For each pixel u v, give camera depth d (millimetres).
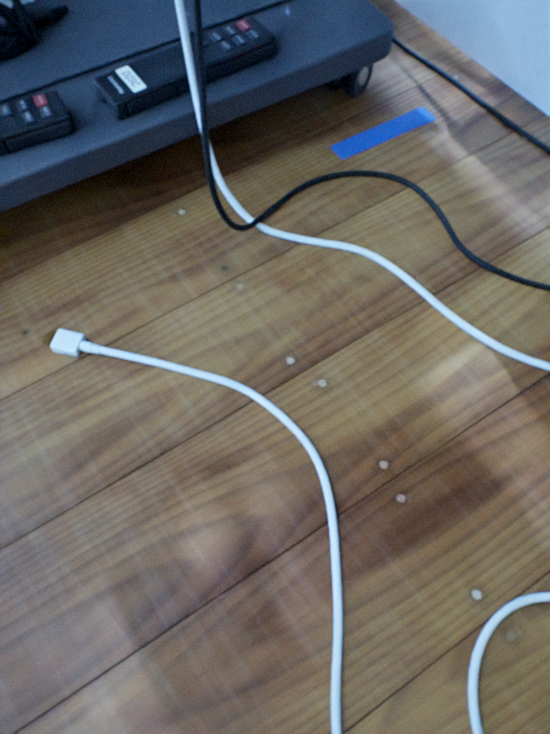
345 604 493
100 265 658
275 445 559
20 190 591
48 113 589
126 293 641
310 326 619
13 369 599
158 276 651
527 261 656
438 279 646
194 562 510
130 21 686
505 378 589
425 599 494
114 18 689
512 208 692
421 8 849
